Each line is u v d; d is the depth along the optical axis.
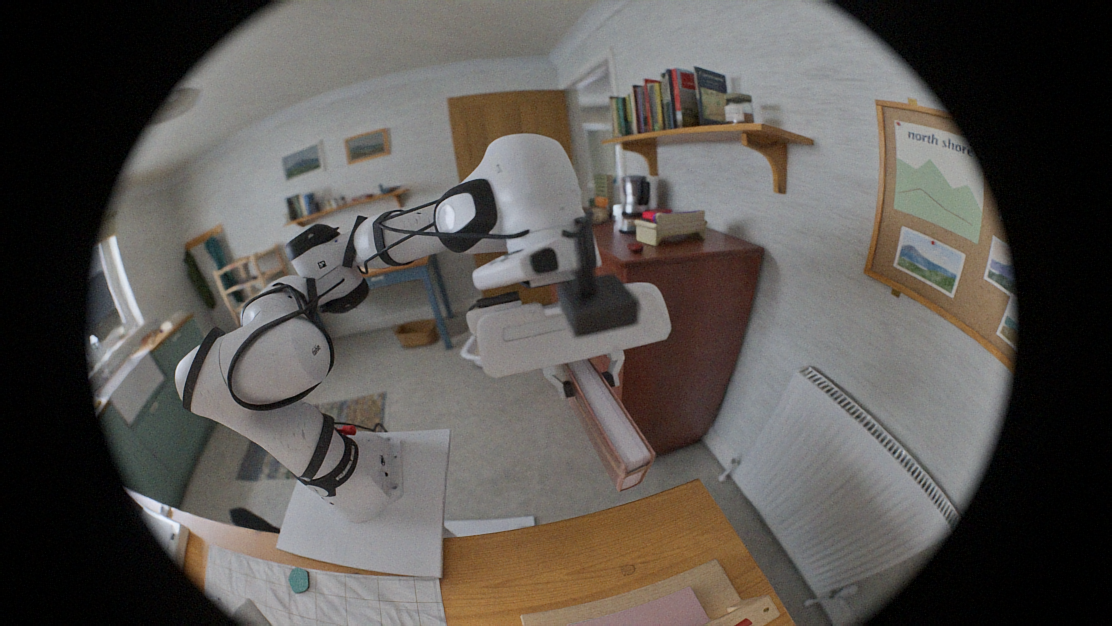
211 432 1.356
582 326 0.192
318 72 1.004
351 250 0.467
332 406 1.709
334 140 1.697
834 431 0.542
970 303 0.205
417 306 2.646
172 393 1.026
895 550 0.235
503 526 1.020
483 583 0.319
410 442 0.565
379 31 0.797
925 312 0.331
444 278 2.574
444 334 2.177
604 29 1.006
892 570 0.227
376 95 1.591
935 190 0.221
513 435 1.487
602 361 1.077
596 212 1.076
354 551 0.331
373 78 1.442
